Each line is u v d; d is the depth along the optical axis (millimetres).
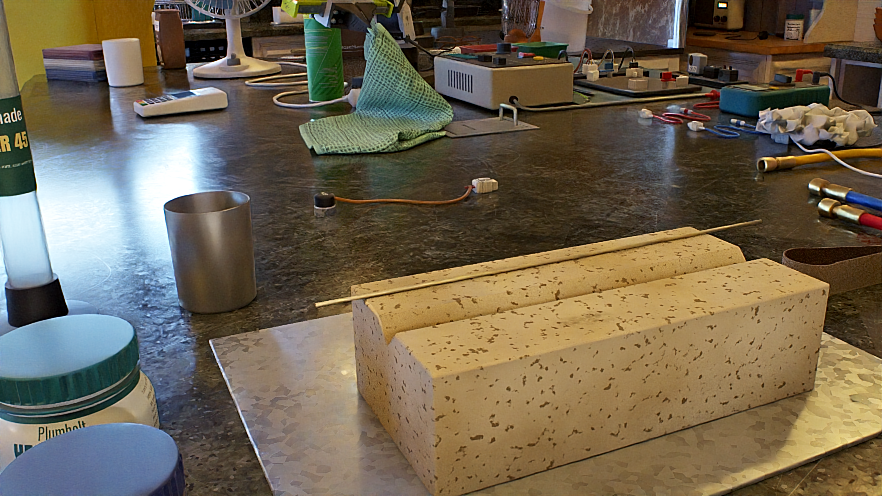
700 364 395
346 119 1243
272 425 417
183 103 1369
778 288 414
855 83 2460
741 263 450
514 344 359
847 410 419
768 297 403
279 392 450
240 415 428
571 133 1149
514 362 347
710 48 3162
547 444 370
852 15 3015
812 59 2978
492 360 345
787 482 366
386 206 811
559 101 1364
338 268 645
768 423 409
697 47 3228
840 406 423
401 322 393
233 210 546
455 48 2353
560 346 356
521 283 428
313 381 462
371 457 388
